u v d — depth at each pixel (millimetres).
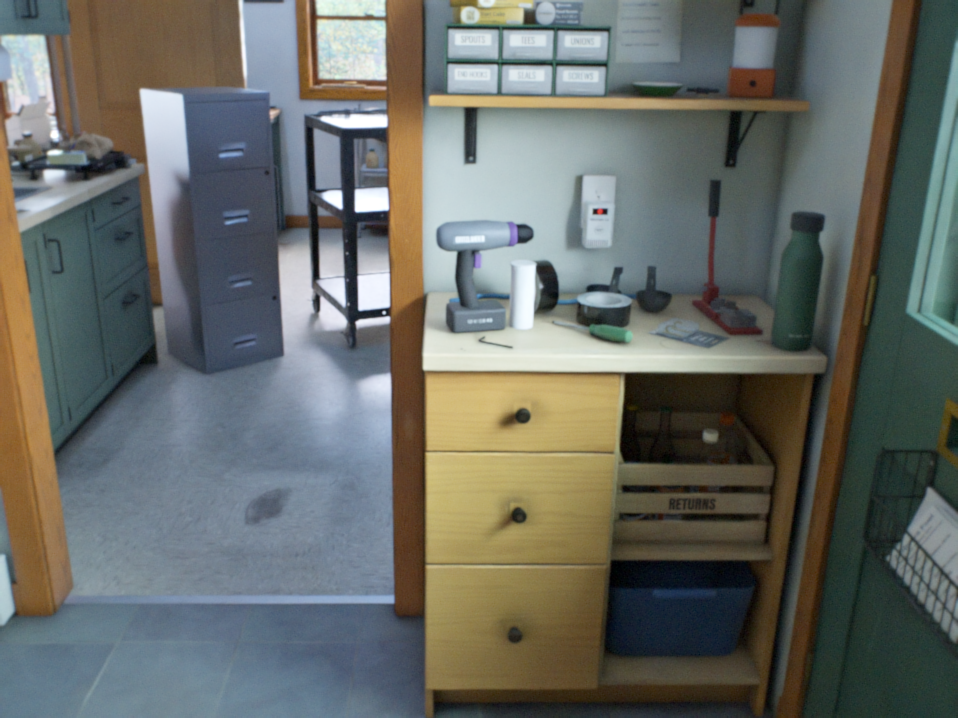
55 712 2122
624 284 2202
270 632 2414
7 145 4031
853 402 1727
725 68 2039
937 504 1405
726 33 2014
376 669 2282
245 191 4053
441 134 2073
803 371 1805
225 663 2294
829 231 1848
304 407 3831
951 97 1420
